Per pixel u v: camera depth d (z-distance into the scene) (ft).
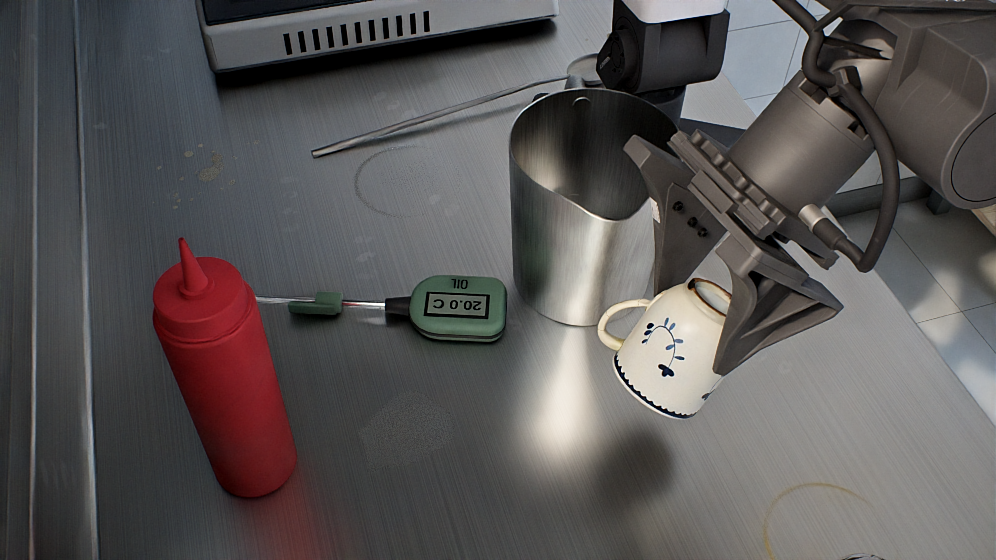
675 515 1.936
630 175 2.291
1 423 1.622
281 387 2.129
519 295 2.319
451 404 2.106
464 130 2.727
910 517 1.941
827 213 2.525
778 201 1.578
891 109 1.415
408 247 2.420
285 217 2.484
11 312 1.821
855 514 1.944
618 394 2.131
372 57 2.952
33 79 2.322
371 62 2.935
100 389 2.118
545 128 2.204
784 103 1.575
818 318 1.707
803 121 1.543
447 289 2.249
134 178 2.573
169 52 2.953
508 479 1.985
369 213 2.498
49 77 2.472
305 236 2.440
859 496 1.971
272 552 1.870
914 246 6.372
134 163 2.613
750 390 2.143
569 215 1.947
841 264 2.404
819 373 2.178
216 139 2.685
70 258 2.243
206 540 1.884
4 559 1.493
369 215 2.493
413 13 2.872
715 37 2.274
